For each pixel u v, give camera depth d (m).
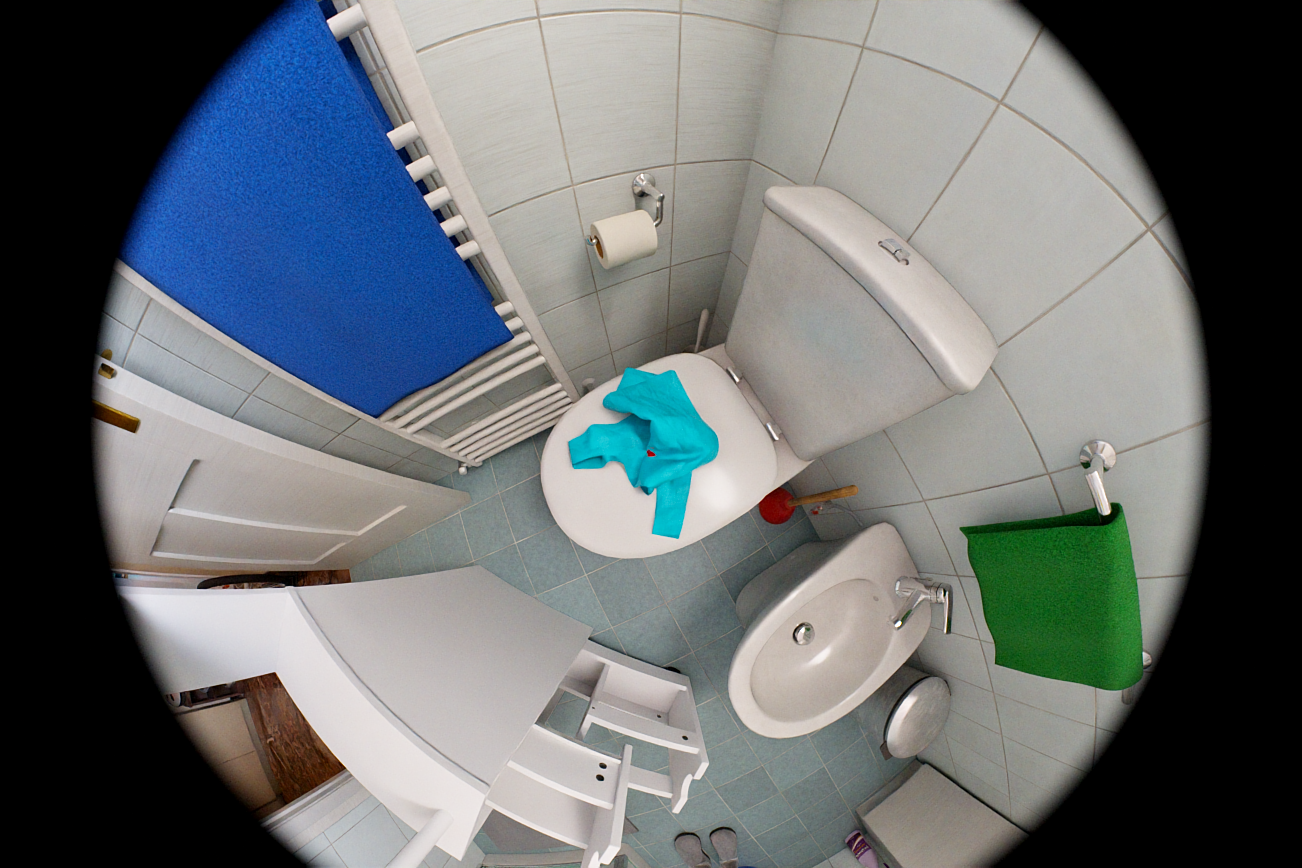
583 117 0.250
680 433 0.417
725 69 0.225
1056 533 0.115
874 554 0.445
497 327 0.404
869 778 0.406
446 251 0.254
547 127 0.244
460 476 0.922
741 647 0.401
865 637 0.432
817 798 0.408
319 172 0.095
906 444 0.399
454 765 0.143
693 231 0.534
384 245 0.198
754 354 0.506
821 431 0.414
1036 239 0.098
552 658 0.489
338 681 0.153
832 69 0.165
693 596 0.773
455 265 0.277
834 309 0.284
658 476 0.408
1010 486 0.213
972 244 0.171
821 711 0.334
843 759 0.474
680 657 0.697
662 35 0.166
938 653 0.370
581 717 0.610
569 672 0.623
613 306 0.645
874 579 0.426
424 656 0.296
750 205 0.484
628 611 0.758
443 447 0.620
